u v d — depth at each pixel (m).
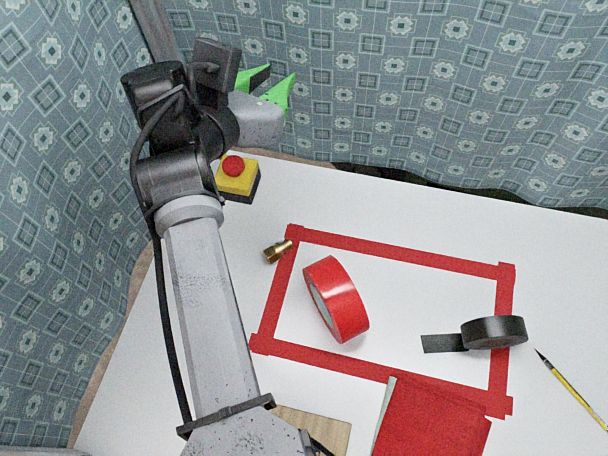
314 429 0.694
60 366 0.665
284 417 0.703
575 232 0.832
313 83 0.732
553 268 0.804
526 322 0.765
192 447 0.288
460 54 0.634
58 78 0.536
